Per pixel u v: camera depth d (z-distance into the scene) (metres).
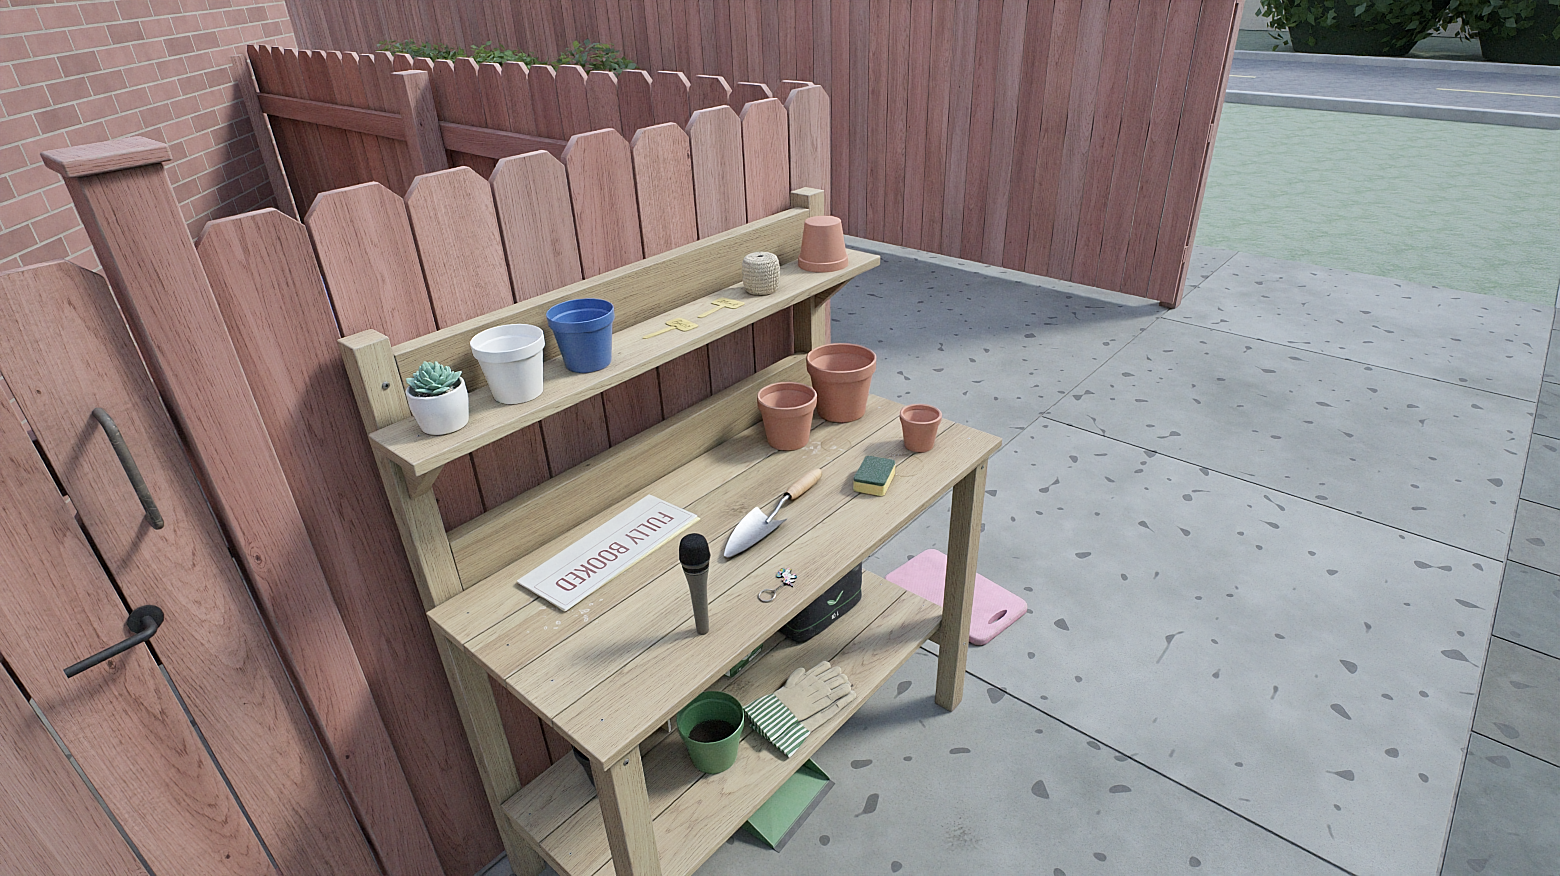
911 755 2.127
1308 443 3.345
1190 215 4.288
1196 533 2.869
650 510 1.647
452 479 1.477
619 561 1.512
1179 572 2.697
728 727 1.799
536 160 1.405
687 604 1.421
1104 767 2.073
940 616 2.145
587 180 1.494
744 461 1.812
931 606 2.179
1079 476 3.200
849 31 5.155
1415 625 2.449
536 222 1.442
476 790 1.757
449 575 1.445
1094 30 4.229
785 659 2.035
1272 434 3.415
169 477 1.136
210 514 1.191
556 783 1.750
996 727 2.192
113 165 0.957
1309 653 2.372
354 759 1.474
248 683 1.311
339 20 9.288
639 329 1.557
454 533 1.450
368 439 1.336
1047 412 3.642
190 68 3.526
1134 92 4.225
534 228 1.443
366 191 1.214
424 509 1.367
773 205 1.884
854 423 1.938
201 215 3.550
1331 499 3.010
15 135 2.619
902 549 2.854
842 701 1.891
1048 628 2.501
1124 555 2.782
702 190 1.708
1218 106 4.069
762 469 1.781
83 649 1.121
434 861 1.695
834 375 1.857
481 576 1.497
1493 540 2.773
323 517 1.320
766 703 1.874
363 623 1.433
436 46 7.203
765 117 1.778
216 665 1.264
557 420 1.613
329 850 1.524
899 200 5.414
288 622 1.303
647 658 1.315
